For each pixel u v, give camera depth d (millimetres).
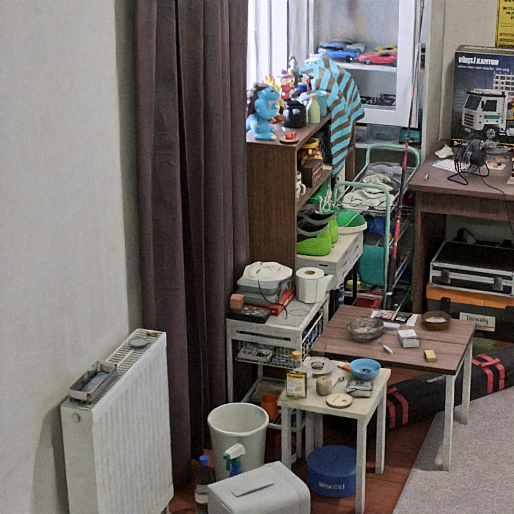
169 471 3958
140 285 3891
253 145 4411
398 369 5026
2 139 2993
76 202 3404
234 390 4548
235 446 4006
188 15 3804
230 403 4256
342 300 4892
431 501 4154
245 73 4199
